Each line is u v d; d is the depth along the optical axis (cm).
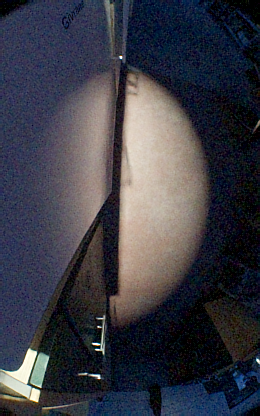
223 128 72.0
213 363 51.3
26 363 6.1
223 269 108.3
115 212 86.4
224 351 50.0
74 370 13.5
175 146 76.2
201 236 94.9
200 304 116.8
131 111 68.9
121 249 94.1
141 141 74.9
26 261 6.0
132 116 69.9
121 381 103.9
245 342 47.3
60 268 10.7
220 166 80.4
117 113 68.9
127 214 87.2
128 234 91.1
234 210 90.6
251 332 54.1
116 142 74.4
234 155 78.0
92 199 25.1
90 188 22.9
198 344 86.4
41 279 7.3
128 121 70.8
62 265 11.2
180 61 54.2
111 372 99.6
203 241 96.4
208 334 79.9
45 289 7.6
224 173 81.9
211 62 51.1
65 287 24.0
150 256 97.0
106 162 43.5
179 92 64.5
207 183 83.6
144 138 74.4
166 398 58.5
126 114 69.4
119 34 19.9
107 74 22.5
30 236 6.6
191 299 117.5
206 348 72.0
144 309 116.5
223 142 75.3
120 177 80.5
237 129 71.6
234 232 96.6
